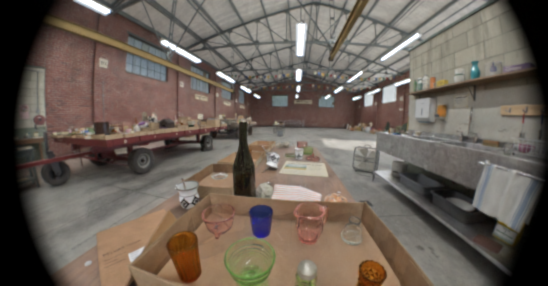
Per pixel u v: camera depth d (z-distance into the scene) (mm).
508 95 836
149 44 5756
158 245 252
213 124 5006
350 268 277
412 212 1544
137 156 2436
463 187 1319
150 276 178
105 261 225
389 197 1951
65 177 1691
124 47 2293
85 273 185
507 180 544
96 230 1020
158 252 248
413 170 2237
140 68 5554
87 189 1683
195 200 490
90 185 1816
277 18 7739
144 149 2594
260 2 6221
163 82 6850
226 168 855
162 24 5550
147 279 181
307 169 961
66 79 2817
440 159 1163
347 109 21548
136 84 5360
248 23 7306
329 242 359
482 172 757
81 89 3300
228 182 730
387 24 6445
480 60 1074
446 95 1588
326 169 971
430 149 1295
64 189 1528
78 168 2413
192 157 3996
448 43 1449
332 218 445
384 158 4218
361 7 1533
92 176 2146
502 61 847
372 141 8073
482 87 1096
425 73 1939
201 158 3931
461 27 1215
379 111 14567
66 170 1716
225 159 1006
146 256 218
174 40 6919
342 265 287
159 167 3014
